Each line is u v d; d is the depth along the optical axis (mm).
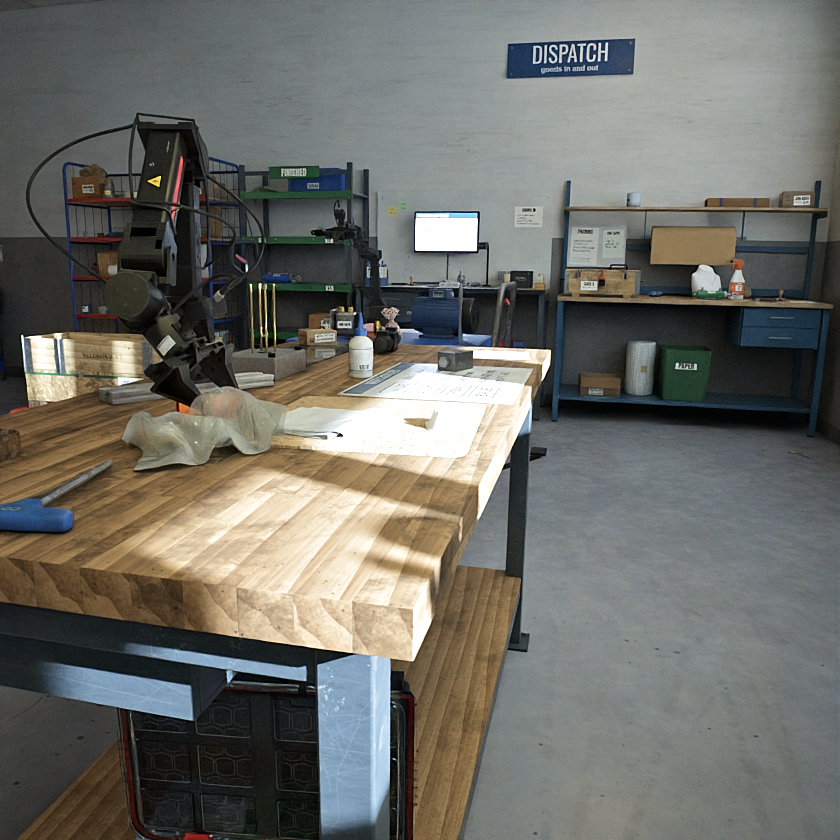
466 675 1583
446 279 5695
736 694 1896
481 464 861
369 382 1421
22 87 6237
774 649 2123
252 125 5844
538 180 5435
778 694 1896
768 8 4859
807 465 4129
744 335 4789
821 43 4830
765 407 4893
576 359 5643
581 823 1449
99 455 876
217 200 5597
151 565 563
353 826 598
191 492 742
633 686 1933
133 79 5992
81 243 5889
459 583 2042
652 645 2145
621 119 5217
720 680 1962
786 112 4966
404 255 5749
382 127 5614
